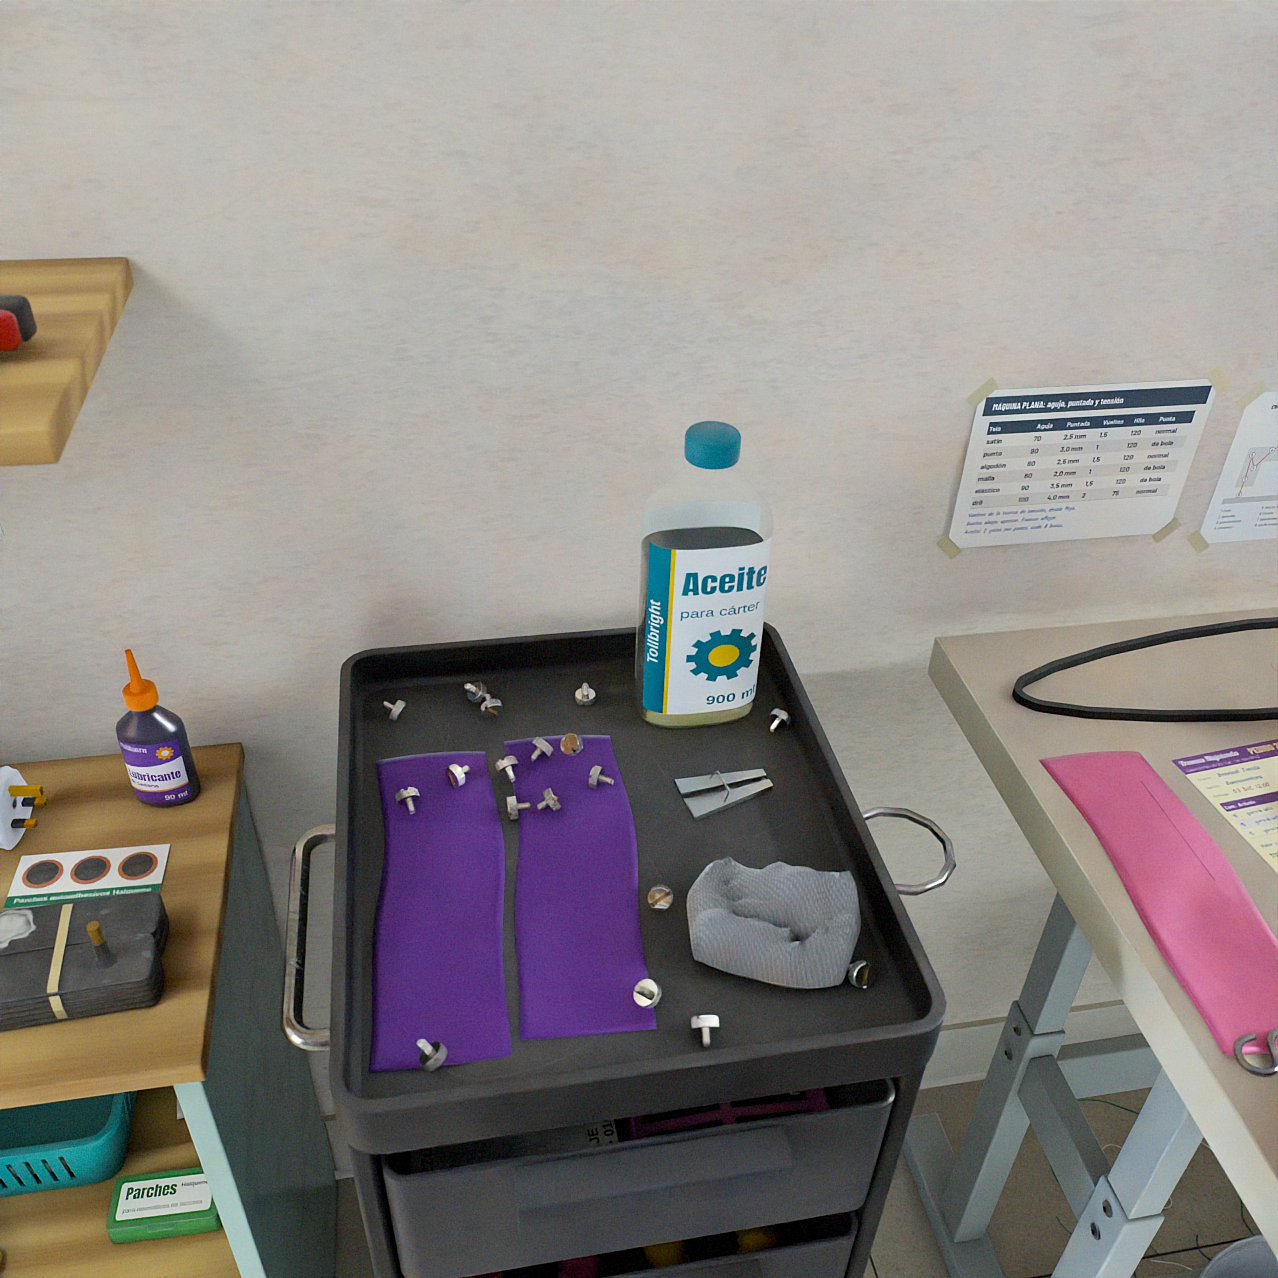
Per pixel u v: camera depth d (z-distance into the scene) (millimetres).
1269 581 1123
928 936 1361
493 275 814
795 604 1035
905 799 1213
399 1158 766
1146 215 877
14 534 863
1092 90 814
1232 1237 1392
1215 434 1008
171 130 725
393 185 768
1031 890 1345
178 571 906
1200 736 941
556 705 931
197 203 752
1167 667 1011
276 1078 1052
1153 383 963
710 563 822
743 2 741
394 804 838
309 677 987
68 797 930
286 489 881
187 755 908
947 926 1356
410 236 789
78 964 767
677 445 920
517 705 930
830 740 1143
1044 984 1076
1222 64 820
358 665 923
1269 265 920
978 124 813
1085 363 943
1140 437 993
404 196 773
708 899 743
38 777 946
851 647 1077
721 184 806
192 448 849
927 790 1211
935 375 924
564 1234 736
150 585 908
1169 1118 897
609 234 812
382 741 891
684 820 836
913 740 1164
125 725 882
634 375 878
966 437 964
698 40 749
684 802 850
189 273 777
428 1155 802
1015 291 894
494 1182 686
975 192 842
